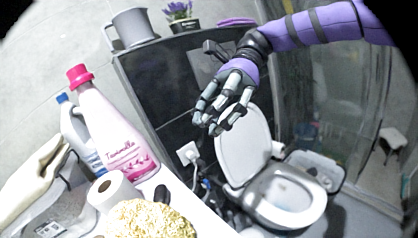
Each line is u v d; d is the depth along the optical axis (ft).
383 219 1.847
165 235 0.651
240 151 2.482
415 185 1.406
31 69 0.916
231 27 1.720
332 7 0.343
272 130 3.227
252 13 2.138
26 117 1.088
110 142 1.152
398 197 1.822
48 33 0.841
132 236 0.588
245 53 0.794
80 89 0.897
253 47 0.795
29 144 1.205
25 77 0.905
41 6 0.571
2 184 1.018
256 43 0.781
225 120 0.790
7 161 1.034
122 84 1.622
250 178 2.709
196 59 1.648
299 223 1.808
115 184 0.976
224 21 1.686
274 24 0.672
